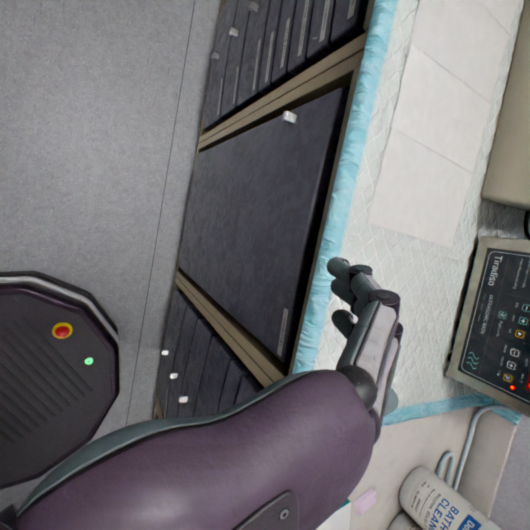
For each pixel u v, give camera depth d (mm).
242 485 73
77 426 887
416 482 548
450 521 486
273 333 483
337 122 420
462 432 642
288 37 559
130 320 1150
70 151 967
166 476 67
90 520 61
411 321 479
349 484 96
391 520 569
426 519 511
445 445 616
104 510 62
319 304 381
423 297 483
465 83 431
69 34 913
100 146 1002
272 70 616
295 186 470
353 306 192
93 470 67
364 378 101
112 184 1039
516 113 463
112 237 1069
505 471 612
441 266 491
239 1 832
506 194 468
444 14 388
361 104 357
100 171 1015
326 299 384
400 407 510
